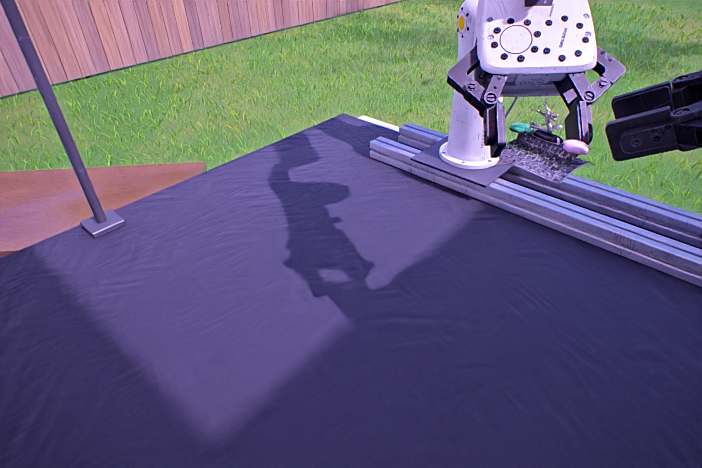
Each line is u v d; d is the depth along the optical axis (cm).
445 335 61.2
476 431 50.0
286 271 72.5
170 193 92.9
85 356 59.2
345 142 111.7
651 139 30.8
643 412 51.6
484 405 52.6
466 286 69.0
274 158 105.1
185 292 68.8
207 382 55.7
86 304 67.1
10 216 168.5
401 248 76.9
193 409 52.7
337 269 72.7
